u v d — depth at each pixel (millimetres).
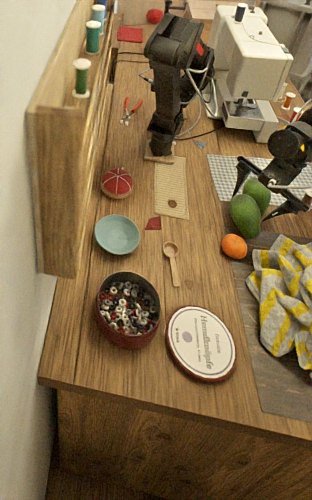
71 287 749
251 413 580
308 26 1826
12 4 293
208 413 581
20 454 548
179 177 994
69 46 550
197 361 627
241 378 619
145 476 926
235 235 805
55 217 449
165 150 1030
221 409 585
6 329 383
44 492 992
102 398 624
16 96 331
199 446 723
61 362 640
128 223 853
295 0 1863
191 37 792
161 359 643
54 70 449
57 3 475
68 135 369
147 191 957
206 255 806
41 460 839
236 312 707
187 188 965
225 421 577
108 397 616
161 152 1035
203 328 670
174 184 974
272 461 692
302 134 742
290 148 724
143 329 672
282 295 706
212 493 894
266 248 817
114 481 1017
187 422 664
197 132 1154
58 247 484
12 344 418
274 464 699
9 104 312
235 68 1024
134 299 712
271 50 983
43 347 662
